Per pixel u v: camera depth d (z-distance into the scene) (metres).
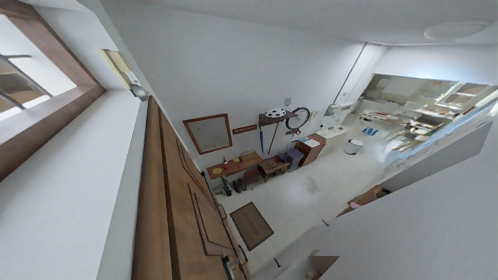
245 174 2.231
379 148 3.581
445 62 1.613
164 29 0.745
